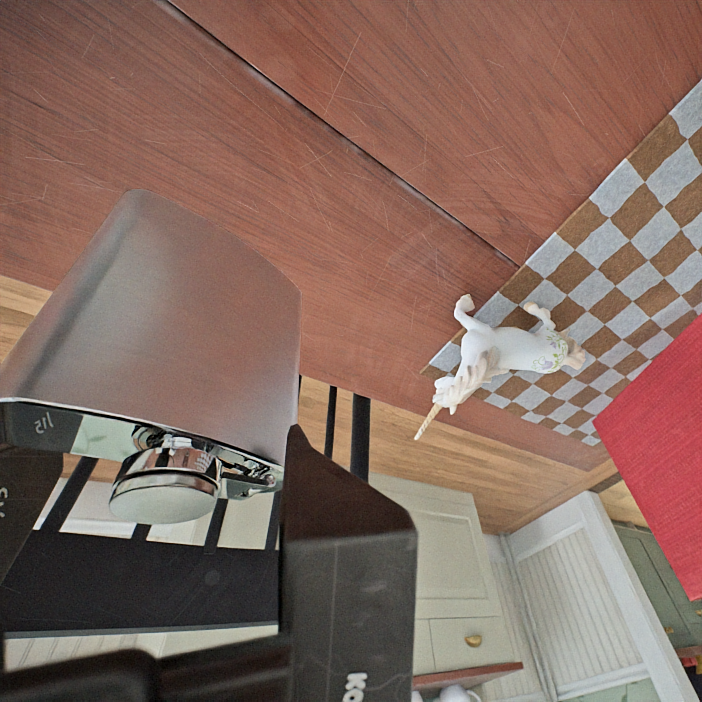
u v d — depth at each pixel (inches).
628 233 11.91
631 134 10.01
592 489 103.06
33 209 8.83
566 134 9.71
